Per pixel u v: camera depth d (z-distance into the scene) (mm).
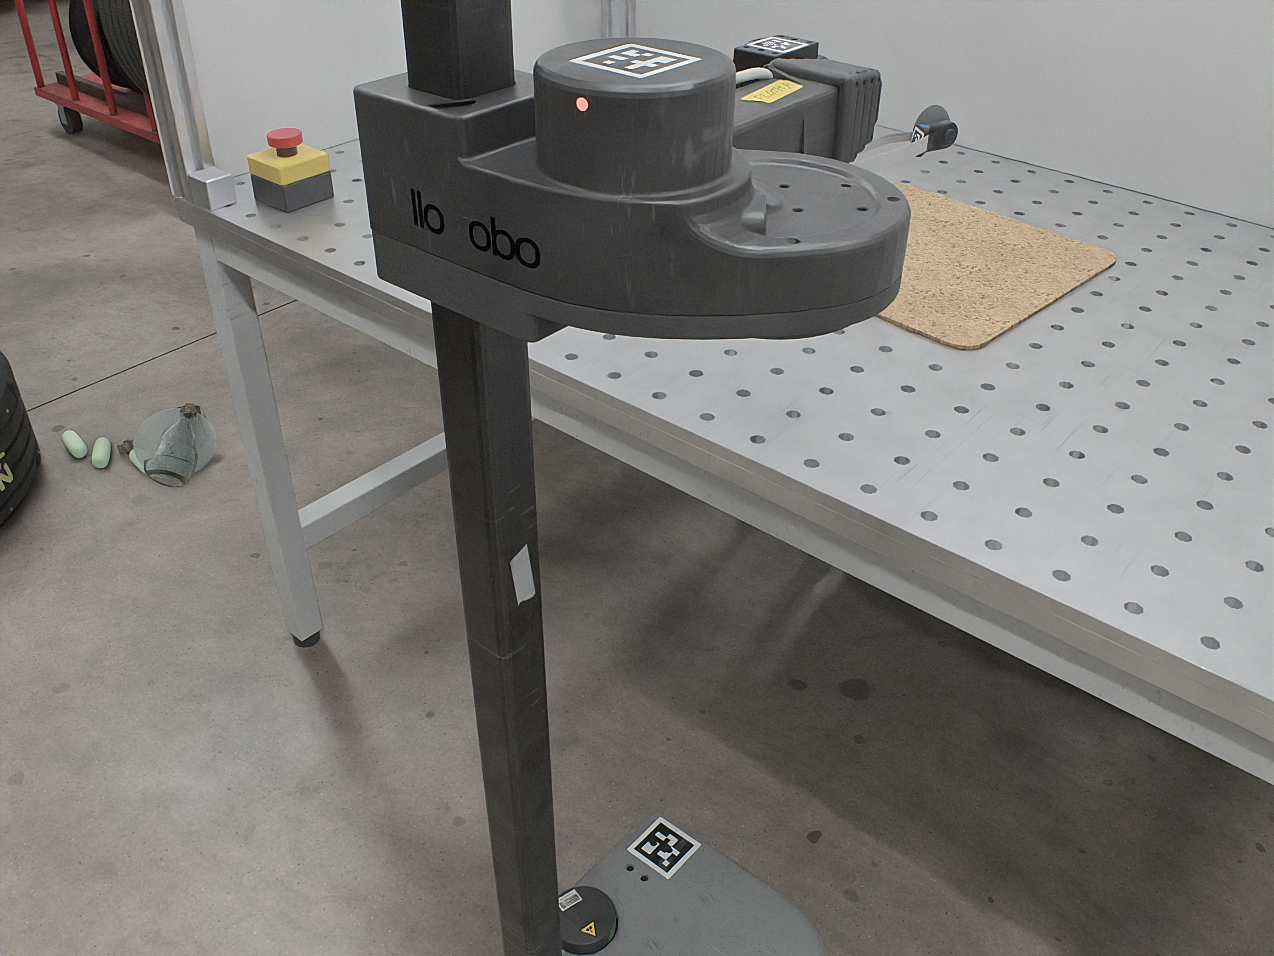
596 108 420
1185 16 1217
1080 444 871
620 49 461
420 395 2328
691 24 1669
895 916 1331
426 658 1689
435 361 1097
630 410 917
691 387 936
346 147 1439
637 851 1220
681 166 436
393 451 2154
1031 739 1565
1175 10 1221
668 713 1602
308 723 1576
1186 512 798
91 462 2112
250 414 1447
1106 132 1335
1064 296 1093
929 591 802
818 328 476
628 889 1179
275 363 2436
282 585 1635
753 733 1572
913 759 1534
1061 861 1395
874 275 475
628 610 1784
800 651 1710
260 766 1510
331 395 2325
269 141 1234
